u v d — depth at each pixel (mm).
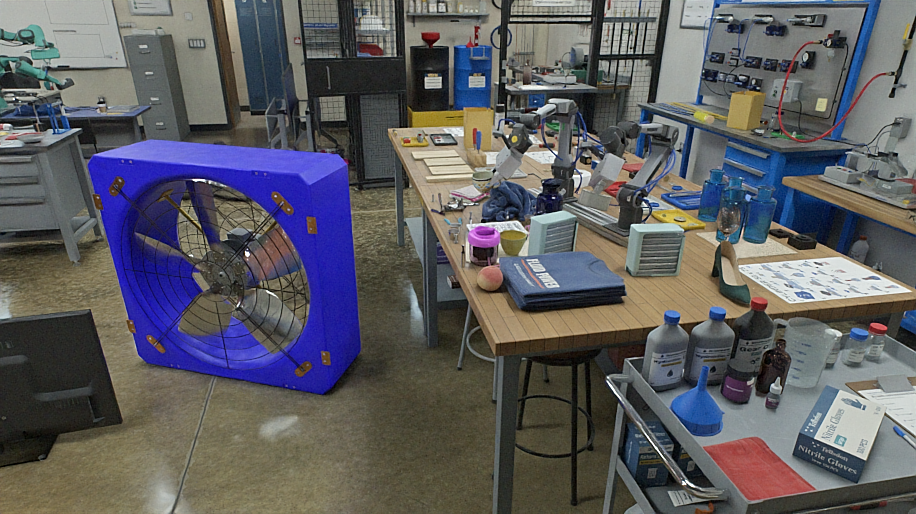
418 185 2886
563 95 7471
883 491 1190
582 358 1978
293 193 2368
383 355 3096
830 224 3966
